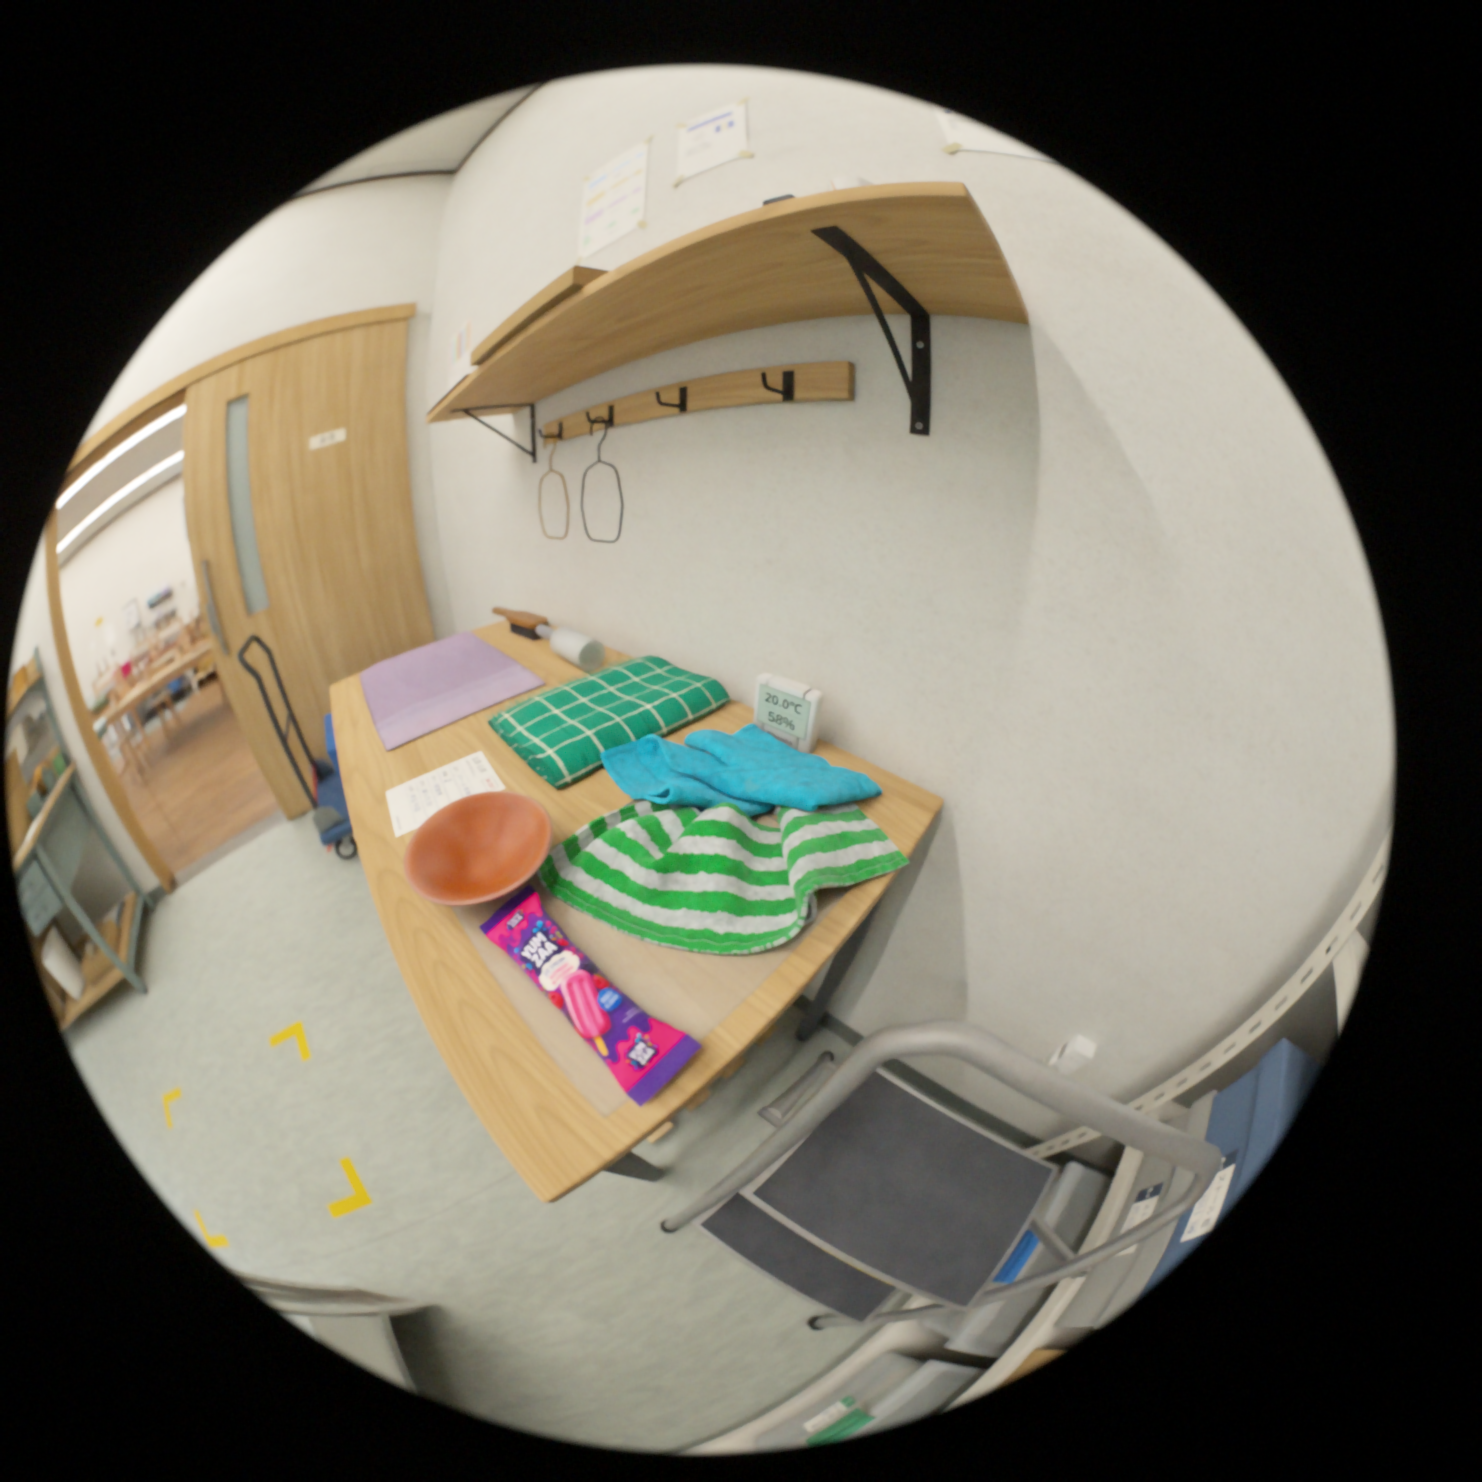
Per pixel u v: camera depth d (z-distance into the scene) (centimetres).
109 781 60.1
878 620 48.5
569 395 66.2
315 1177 40.7
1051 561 30.9
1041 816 41.7
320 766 142.0
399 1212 43.2
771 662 63.2
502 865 39.2
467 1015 27.5
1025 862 45.0
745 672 67.7
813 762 49.6
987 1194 26.9
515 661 79.3
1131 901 34.1
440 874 35.6
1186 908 27.7
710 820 39.9
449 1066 23.7
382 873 38.2
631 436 61.4
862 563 46.6
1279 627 12.3
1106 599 28.1
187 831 126.5
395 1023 85.5
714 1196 39.4
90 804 47.7
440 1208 48.0
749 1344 27.3
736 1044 27.2
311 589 119.7
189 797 149.1
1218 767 22.5
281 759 133.0
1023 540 32.2
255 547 93.5
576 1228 51.5
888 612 47.1
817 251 17.6
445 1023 26.5
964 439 31.1
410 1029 85.2
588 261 44.4
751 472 50.7
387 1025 84.4
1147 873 31.9
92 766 48.3
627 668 69.5
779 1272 33.7
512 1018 27.8
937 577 40.9
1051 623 33.6
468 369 87.5
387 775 52.2
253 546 92.6
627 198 30.4
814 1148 37.6
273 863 123.2
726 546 59.5
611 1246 48.7
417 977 29.4
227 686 103.4
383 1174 50.2
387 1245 33.9
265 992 79.2
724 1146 70.0
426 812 46.4
